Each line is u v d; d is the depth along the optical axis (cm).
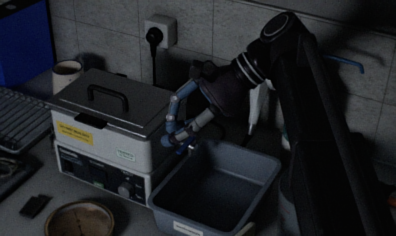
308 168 58.4
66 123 108.5
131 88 111.8
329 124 66.2
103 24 142.9
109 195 114.7
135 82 114.0
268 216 110.5
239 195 114.9
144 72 144.7
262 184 117.5
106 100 108.1
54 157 124.3
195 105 141.8
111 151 106.4
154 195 104.6
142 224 108.2
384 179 119.7
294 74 75.5
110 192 113.4
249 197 114.5
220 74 90.1
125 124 102.2
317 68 68.1
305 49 73.2
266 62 88.6
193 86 94.1
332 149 61.1
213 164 121.6
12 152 122.7
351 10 111.1
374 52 112.1
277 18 89.0
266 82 118.5
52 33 153.5
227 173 120.3
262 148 128.1
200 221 108.7
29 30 144.8
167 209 110.3
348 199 54.6
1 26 136.5
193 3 126.7
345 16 112.4
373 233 46.0
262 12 119.6
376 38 110.3
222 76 90.2
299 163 61.2
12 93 142.8
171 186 109.7
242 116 136.9
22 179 115.9
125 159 105.6
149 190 107.1
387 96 115.7
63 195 114.4
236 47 127.4
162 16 131.8
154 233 106.4
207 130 133.5
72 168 115.1
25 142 127.9
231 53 128.9
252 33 123.5
